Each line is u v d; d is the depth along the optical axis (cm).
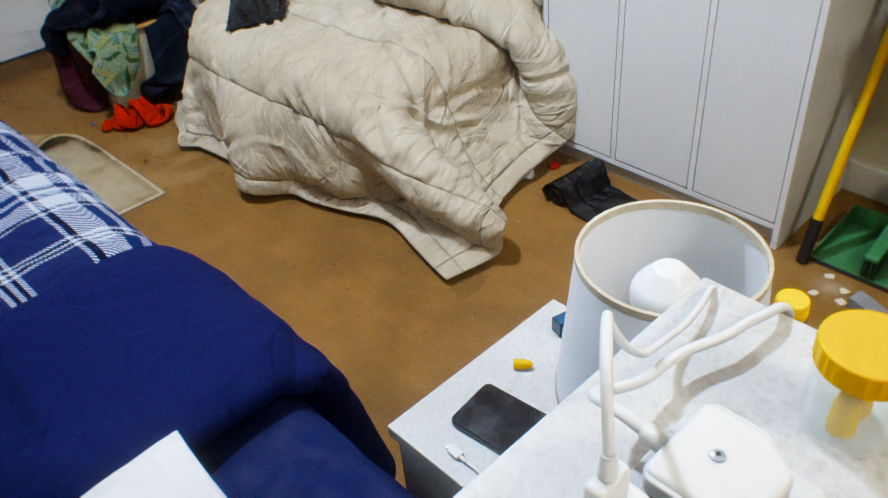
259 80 217.0
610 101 218.4
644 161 219.7
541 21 217.6
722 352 41.0
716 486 28.2
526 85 224.1
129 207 236.0
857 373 32.5
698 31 188.9
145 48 279.7
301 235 220.4
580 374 65.2
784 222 198.8
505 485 35.5
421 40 215.0
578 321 63.6
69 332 101.4
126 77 269.6
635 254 72.5
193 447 89.3
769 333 41.8
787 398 38.3
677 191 220.2
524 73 221.3
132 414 89.1
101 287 108.6
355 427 112.9
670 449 29.6
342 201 225.6
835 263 196.3
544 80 221.4
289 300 198.8
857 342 33.8
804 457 35.6
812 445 36.1
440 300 195.2
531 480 35.6
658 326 42.8
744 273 67.5
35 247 123.1
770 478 28.3
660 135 211.5
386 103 200.9
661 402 38.6
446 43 214.7
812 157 194.1
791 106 180.7
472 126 221.0
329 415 107.0
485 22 215.0
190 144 258.8
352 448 95.3
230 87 224.4
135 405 90.4
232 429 95.9
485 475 36.0
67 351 98.7
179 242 221.5
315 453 92.6
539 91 222.6
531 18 215.5
